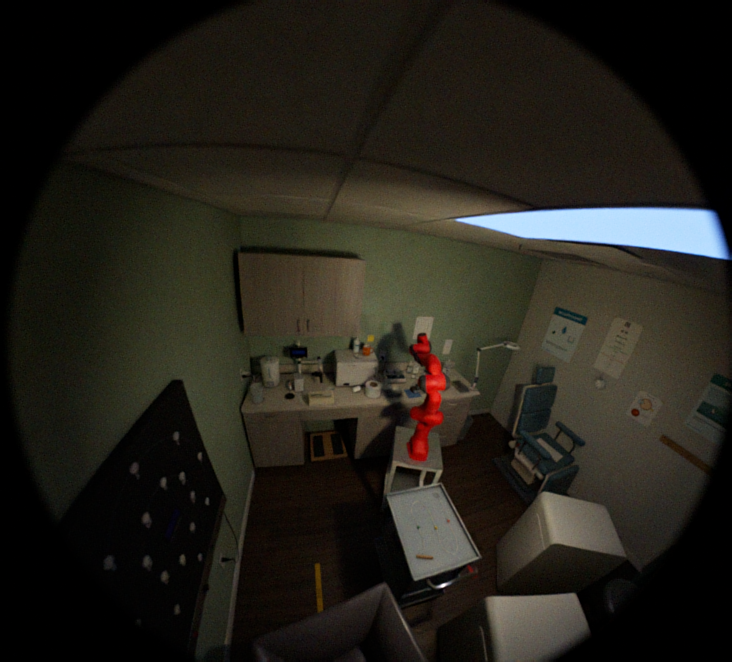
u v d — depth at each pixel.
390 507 1.260
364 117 0.305
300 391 2.124
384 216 1.340
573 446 2.056
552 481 1.810
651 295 1.473
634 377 1.616
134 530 0.501
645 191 0.298
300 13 0.122
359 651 0.786
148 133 0.301
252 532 1.625
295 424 2.003
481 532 1.789
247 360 2.127
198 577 0.775
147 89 0.189
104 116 0.218
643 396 1.531
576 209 0.525
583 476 1.988
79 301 0.435
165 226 0.789
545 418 2.296
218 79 0.198
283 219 1.810
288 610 1.171
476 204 0.737
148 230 0.689
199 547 0.849
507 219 0.888
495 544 1.682
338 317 1.954
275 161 0.507
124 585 0.399
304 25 0.135
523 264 2.533
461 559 1.002
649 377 1.494
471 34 0.130
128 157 0.388
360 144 0.406
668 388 1.345
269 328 1.851
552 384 2.289
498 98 0.206
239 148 0.419
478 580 1.419
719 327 1.010
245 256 1.586
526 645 0.595
